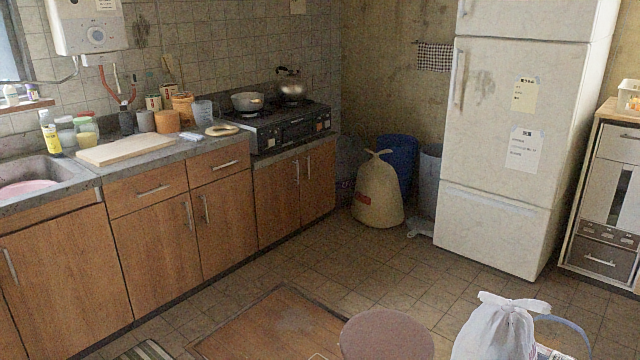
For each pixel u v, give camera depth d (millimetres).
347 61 3319
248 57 2651
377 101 3252
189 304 2092
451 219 2357
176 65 2290
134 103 2164
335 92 3410
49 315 1577
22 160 1764
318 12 3025
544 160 1928
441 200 2361
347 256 2472
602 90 2256
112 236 1718
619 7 2061
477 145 2120
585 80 1802
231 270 2327
